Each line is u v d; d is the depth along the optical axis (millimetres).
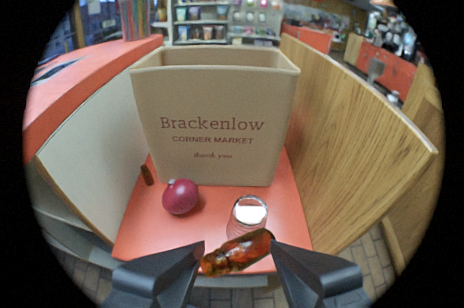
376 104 188
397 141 153
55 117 176
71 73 259
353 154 240
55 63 411
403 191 139
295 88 294
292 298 75
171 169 417
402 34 2526
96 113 278
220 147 374
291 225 376
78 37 2209
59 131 187
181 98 303
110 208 319
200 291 698
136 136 454
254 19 2845
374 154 193
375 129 192
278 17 2803
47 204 333
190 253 95
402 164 144
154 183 447
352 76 236
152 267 64
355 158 234
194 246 107
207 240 345
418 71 607
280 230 367
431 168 533
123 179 384
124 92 374
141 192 421
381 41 3163
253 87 293
